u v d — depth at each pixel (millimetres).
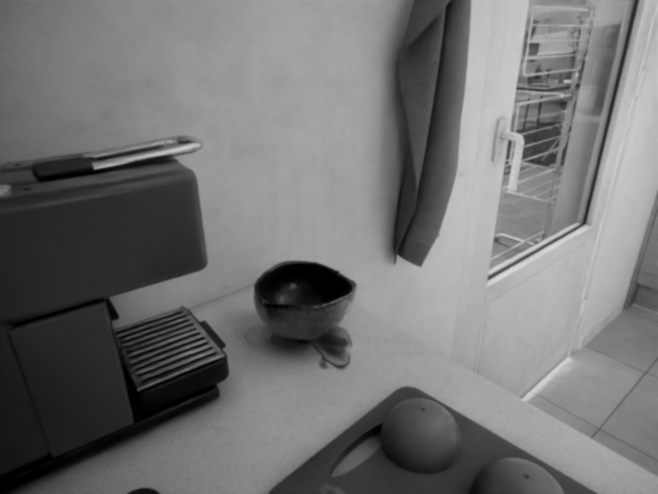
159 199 380
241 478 406
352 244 851
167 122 562
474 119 980
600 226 1731
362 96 754
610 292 2090
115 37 498
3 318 342
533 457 410
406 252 896
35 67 461
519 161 1046
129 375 495
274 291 614
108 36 494
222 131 613
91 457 428
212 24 561
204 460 424
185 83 562
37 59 460
